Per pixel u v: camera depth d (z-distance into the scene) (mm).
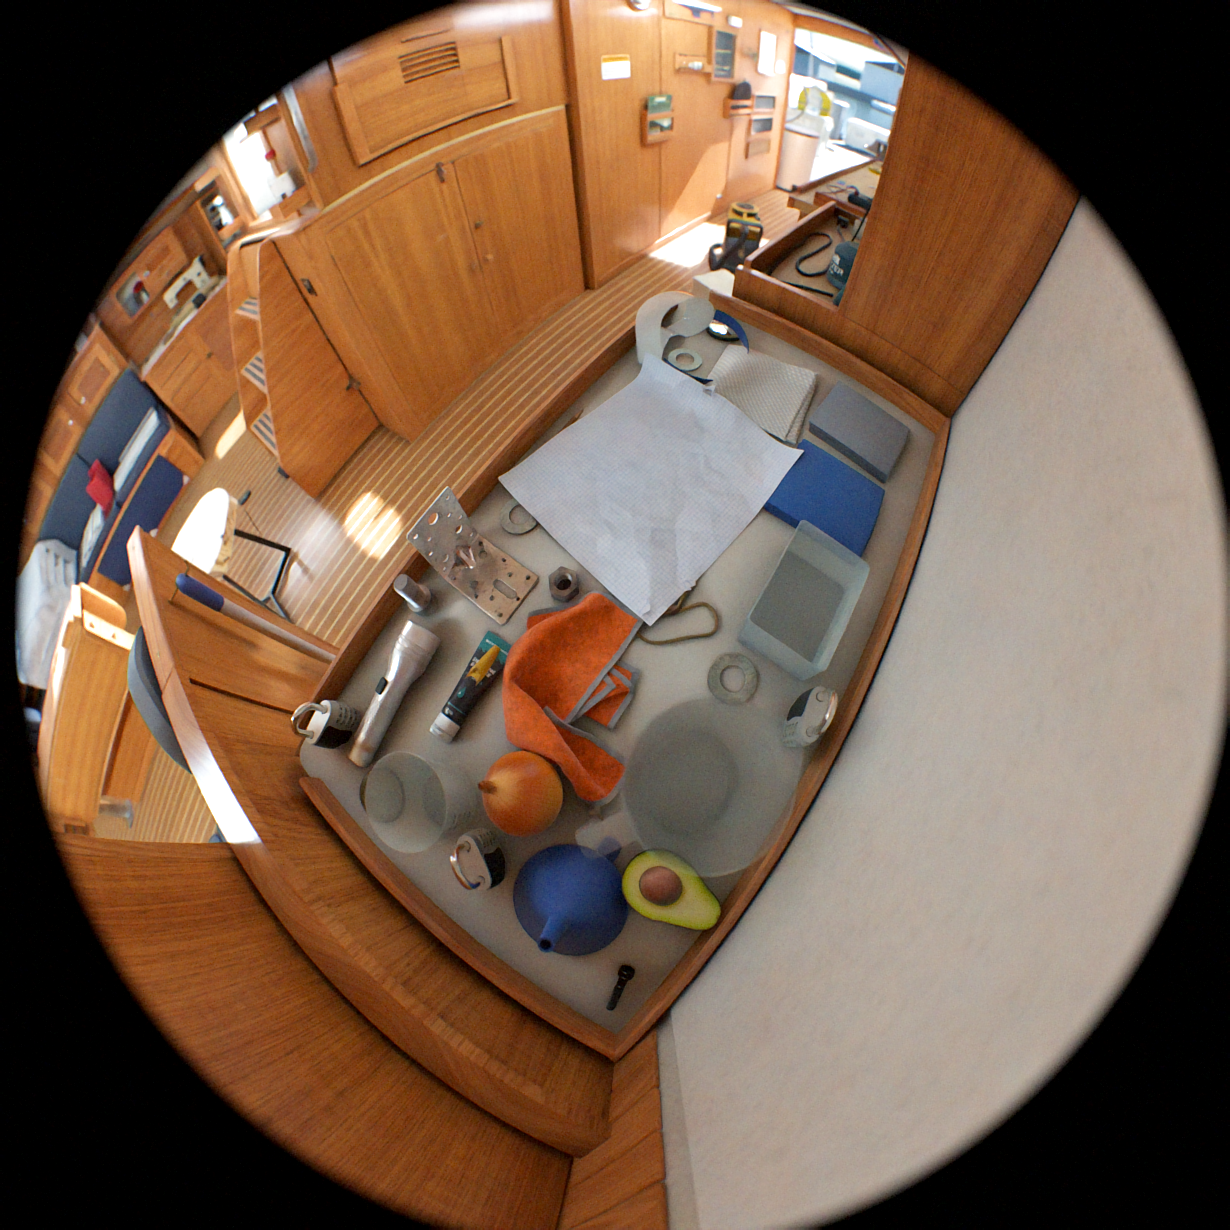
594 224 1579
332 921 248
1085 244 123
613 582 476
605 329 1806
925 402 523
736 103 1403
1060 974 52
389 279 1051
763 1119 112
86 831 952
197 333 1416
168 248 876
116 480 1221
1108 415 127
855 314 505
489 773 368
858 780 311
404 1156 102
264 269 760
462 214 1080
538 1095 200
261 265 740
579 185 1360
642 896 349
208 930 159
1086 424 155
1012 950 81
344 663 433
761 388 556
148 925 105
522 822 347
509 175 1082
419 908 347
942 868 154
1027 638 177
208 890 191
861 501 485
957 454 441
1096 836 73
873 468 507
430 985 271
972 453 384
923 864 171
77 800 637
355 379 1383
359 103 441
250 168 628
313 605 1419
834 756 380
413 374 1421
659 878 344
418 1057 202
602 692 424
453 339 1477
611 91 965
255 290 966
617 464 525
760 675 443
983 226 251
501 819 349
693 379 526
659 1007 311
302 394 1225
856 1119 75
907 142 222
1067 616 144
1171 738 52
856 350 557
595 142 1176
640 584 474
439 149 792
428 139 730
